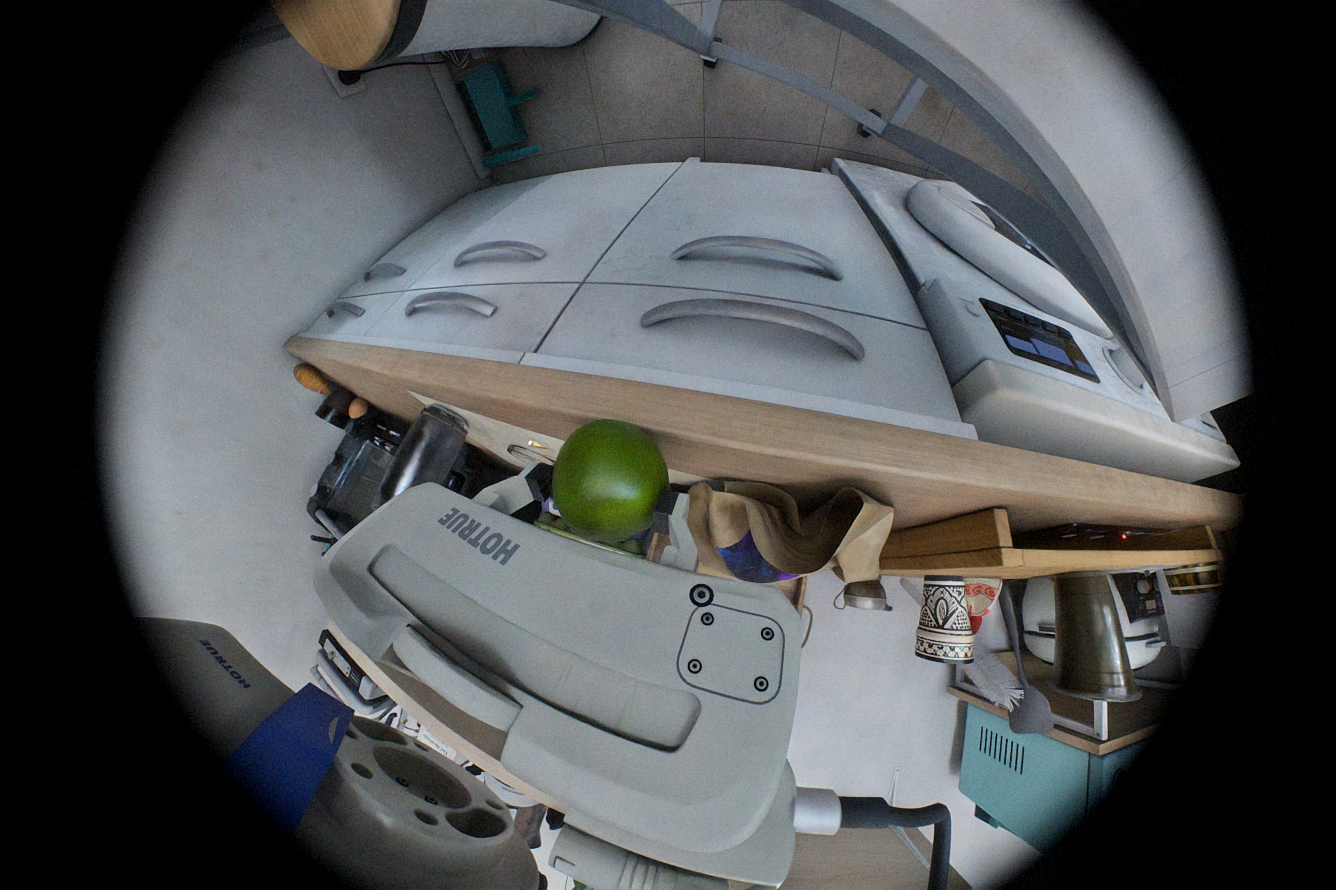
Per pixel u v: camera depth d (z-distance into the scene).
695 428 0.173
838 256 0.299
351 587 0.060
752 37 0.375
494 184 0.786
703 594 0.080
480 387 0.206
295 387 0.384
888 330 0.228
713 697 0.053
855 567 0.217
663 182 0.483
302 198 0.299
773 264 0.290
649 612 0.075
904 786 0.297
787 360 0.215
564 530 0.609
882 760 0.347
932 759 0.316
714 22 0.286
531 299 0.289
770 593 0.079
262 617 0.267
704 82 0.485
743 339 0.230
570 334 0.250
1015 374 0.146
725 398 0.183
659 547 0.662
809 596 0.595
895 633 0.510
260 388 0.309
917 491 0.164
